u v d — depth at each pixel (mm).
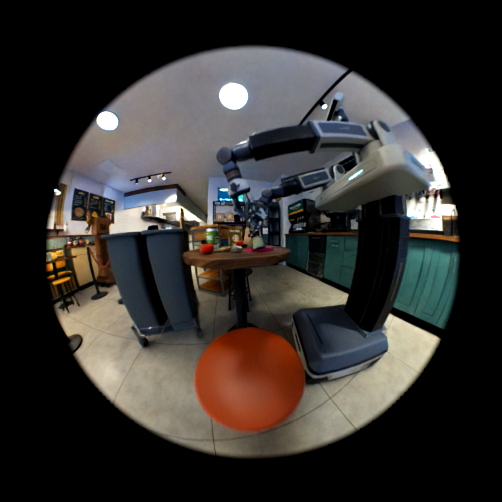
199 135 1066
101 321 381
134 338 437
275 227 2916
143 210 2966
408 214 432
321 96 387
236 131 1104
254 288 1539
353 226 1226
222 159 278
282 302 1148
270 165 2056
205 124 886
